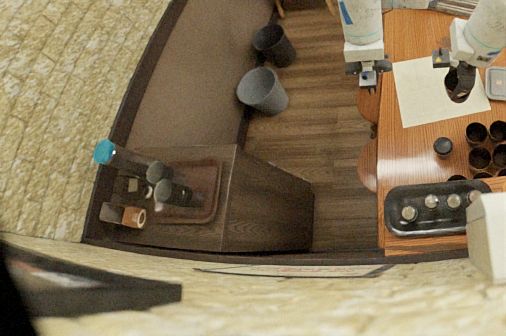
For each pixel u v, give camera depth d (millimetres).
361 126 1796
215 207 762
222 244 735
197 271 429
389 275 479
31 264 136
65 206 519
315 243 1439
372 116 1369
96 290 117
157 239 696
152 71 952
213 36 1400
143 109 911
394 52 1208
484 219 353
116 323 110
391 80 1141
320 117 1801
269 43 1912
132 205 728
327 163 1663
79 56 618
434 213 729
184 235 721
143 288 159
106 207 641
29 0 412
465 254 688
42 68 476
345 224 1507
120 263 354
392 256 671
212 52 1393
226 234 764
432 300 264
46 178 468
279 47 1780
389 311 240
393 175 964
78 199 572
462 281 370
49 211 458
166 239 702
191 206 729
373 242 1477
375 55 659
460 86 662
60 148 532
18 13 382
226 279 369
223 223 761
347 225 1506
